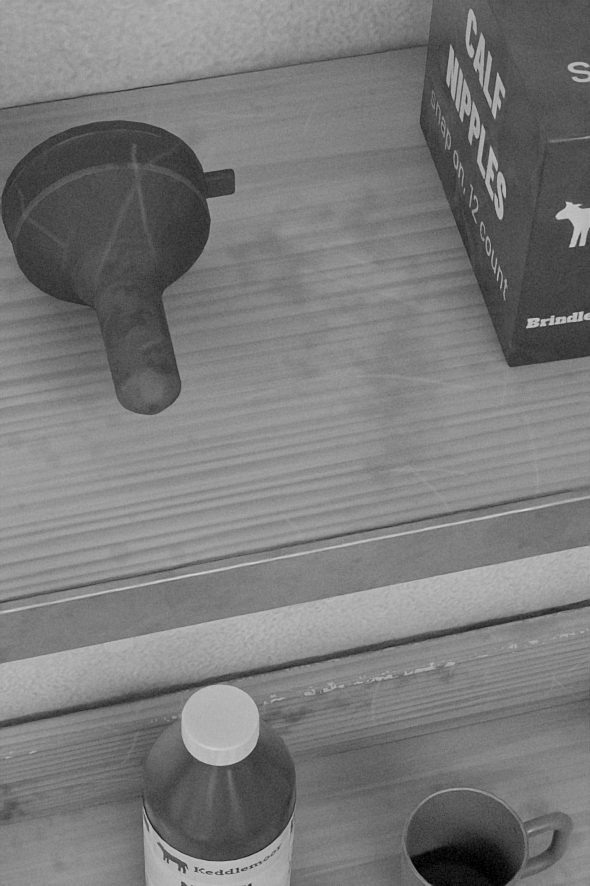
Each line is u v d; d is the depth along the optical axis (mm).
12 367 681
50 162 655
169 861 989
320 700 1087
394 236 725
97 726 1061
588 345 687
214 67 776
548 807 1120
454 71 702
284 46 777
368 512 649
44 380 678
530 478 659
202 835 959
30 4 732
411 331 697
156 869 1009
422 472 659
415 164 748
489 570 1085
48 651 638
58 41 747
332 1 766
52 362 683
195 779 953
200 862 975
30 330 692
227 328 695
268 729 985
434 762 1135
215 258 715
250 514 647
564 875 1095
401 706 1114
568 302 668
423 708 1121
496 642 1102
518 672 1119
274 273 712
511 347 681
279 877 1017
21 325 693
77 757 1067
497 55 649
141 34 755
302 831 1106
